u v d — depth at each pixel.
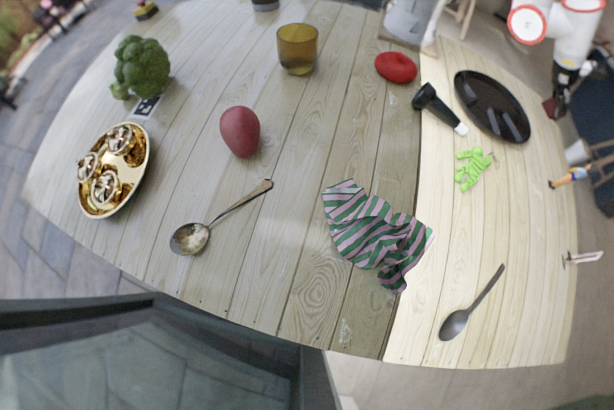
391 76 0.364
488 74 0.414
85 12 2.321
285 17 0.445
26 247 1.076
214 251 0.315
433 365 0.271
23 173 1.258
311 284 0.304
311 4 0.464
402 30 0.385
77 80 1.511
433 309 0.292
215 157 0.349
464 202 0.328
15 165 1.300
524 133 0.359
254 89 0.381
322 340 0.286
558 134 0.380
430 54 0.404
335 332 0.289
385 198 0.330
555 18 0.137
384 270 0.241
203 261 0.312
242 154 0.318
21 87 1.800
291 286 0.304
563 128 1.331
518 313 0.280
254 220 0.325
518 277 0.295
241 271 0.309
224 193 0.335
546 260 0.299
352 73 0.390
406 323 0.288
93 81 0.427
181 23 0.463
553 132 0.380
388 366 0.938
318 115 0.365
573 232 0.310
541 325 0.268
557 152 0.363
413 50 0.416
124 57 0.267
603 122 0.908
